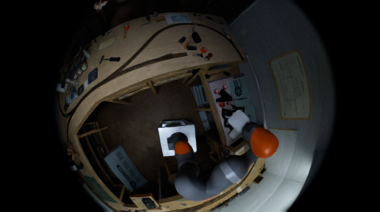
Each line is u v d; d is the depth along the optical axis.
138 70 0.638
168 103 1.714
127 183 0.787
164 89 1.707
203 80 1.120
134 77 0.624
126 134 1.372
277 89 0.812
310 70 0.301
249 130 0.357
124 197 0.523
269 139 0.264
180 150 0.612
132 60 0.617
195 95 1.828
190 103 1.854
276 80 0.790
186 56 0.784
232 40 1.024
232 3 1.088
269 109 1.007
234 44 1.025
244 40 0.985
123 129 1.360
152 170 1.448
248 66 1.136
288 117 0.713
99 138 1.005
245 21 0.780
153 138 1.558
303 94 0.464
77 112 0.327
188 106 1.836
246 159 0.327
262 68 0.932
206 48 0.837
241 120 0.439
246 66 1.170
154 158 1.509
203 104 1.901
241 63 1.234
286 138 0.745
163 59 0.709
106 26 1.081
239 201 0.722
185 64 0.775
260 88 1.073
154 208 0.470
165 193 1.318
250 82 1.211
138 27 0.628
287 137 0.729
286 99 0.713
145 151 1.468
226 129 1.056
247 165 0.289
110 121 1.261
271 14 0.396
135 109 1.491
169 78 0.887
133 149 1.383
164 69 0.713
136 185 0.945
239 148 0.925
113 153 0.951
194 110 1.870
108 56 0.520
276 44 0.594
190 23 0.826
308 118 0.410
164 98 1.696
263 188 0.731
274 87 0.852
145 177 1.355
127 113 1.425
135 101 1.501
